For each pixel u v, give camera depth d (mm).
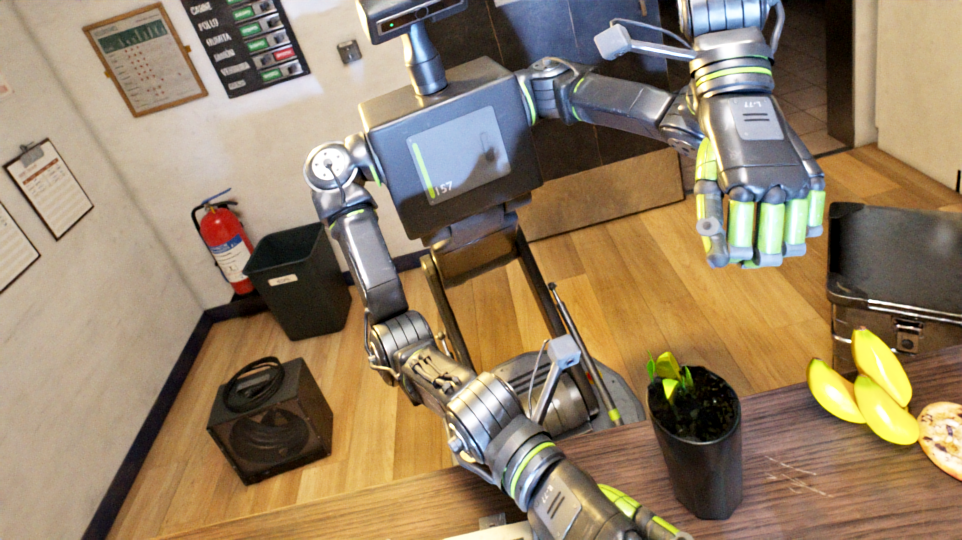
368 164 901
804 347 1607
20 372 1617
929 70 1930
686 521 547
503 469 468
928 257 1360
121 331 2040
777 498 541
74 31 2024
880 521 501
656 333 1805
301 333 2282
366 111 962
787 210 397
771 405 624
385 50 2101
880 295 1305
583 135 2219
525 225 2382
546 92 955
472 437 502
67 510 1637
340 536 636
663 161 2281
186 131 2202
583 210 2363
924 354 624
